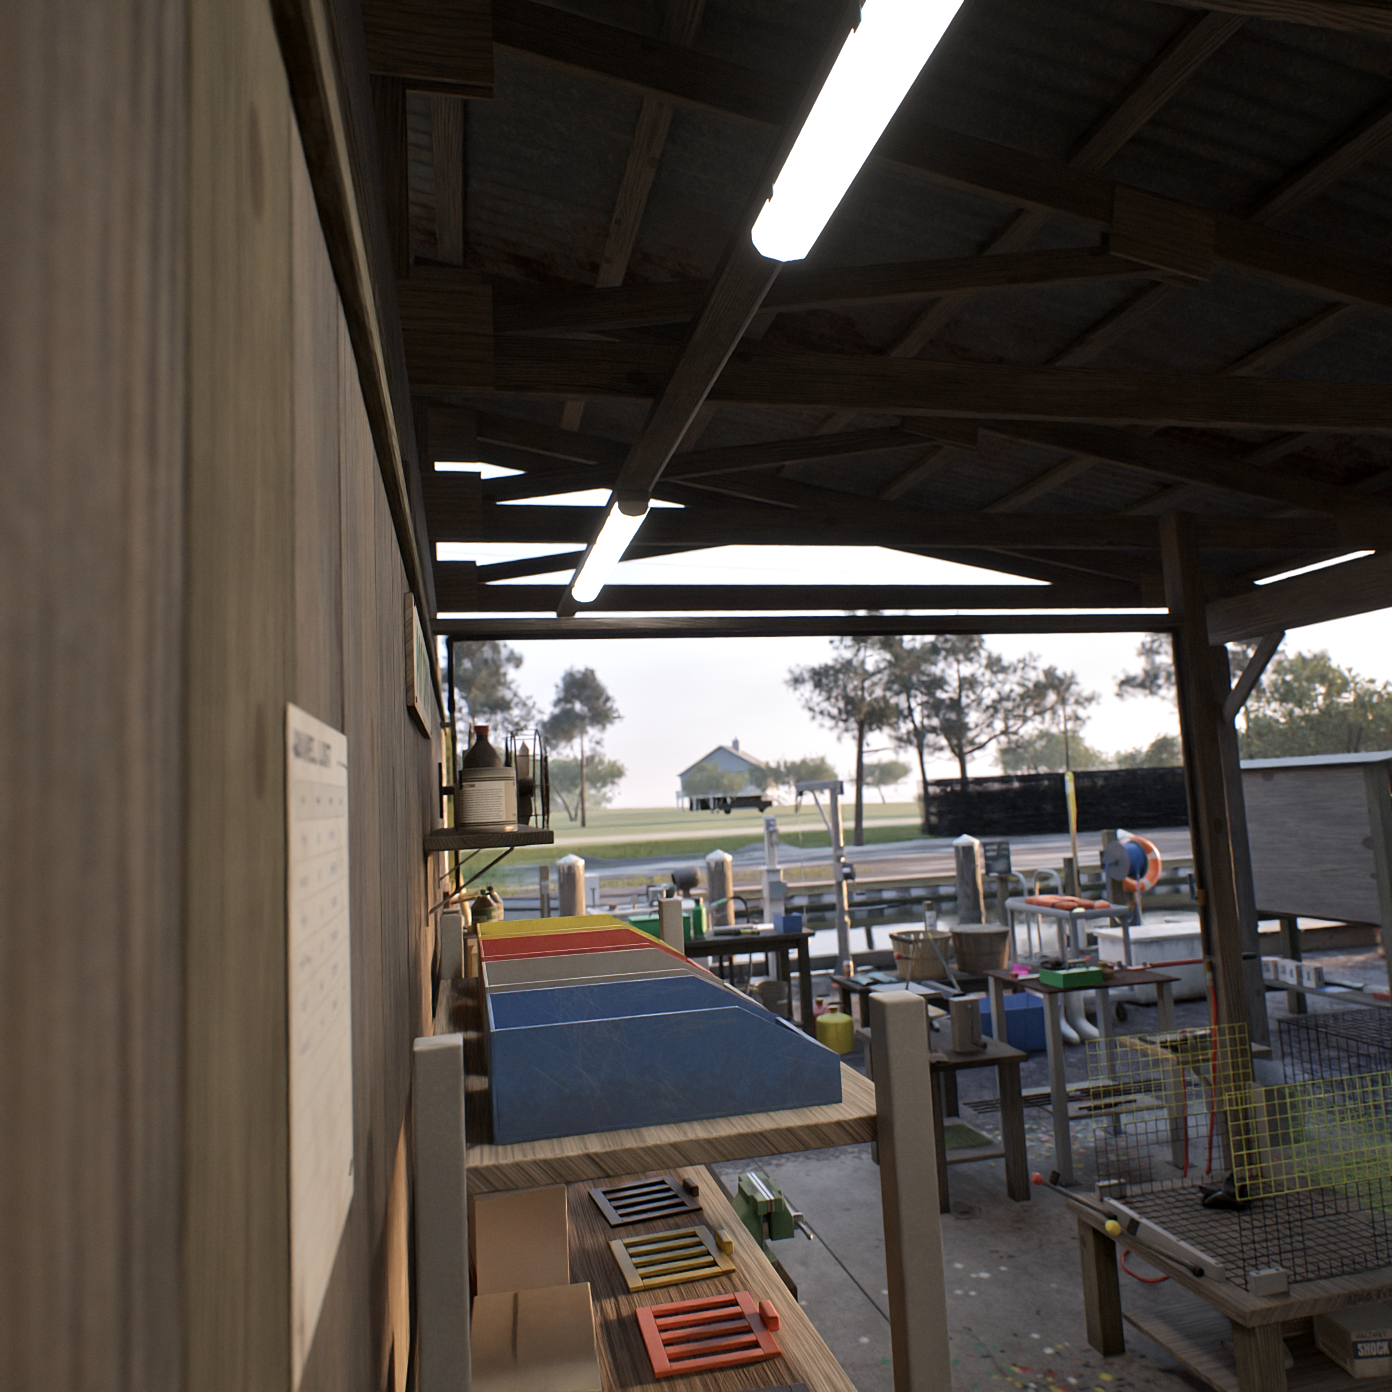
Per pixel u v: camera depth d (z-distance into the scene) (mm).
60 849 182
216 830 299
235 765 326
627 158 3007
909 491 5303
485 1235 1163
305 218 523
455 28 2342
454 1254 706
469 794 1879
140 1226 220
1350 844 6249
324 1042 493
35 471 175
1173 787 32372
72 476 192
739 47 2532
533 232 3428
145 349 240
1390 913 5983
